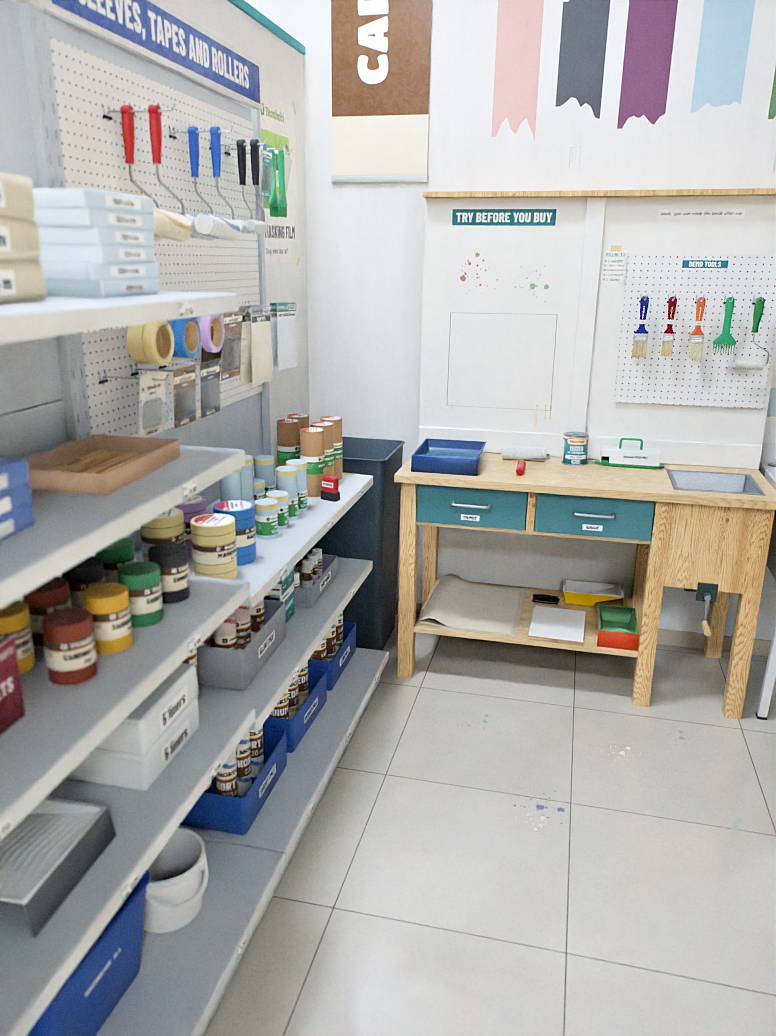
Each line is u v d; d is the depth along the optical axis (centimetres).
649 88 307.6
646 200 306.1
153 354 193.8
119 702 142.2
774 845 243.4
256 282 290.1
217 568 202.7
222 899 201.0
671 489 294.0
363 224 345.5
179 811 168.1
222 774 222.7
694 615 362.0
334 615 270.9
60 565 121.5
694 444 326.0
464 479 303.8
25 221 128.3
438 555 381.4
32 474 150.2
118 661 156.0
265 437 310.3
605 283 317.4
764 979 198.5
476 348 335.9
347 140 336.4
